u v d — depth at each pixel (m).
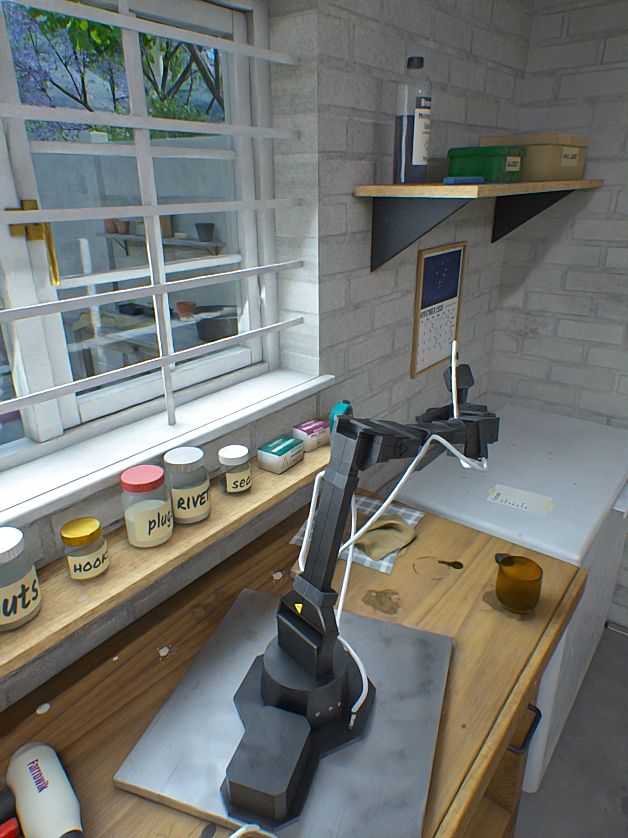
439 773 0.804
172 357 1.072
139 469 0.939
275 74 1.202
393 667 0.952
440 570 1.209
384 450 0.776
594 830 1.608
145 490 0.901
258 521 1.323
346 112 1.242
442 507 1.535
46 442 0.994
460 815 0.753
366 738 0.834
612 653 2.184
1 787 0.794
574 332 2.079
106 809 0.764
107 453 1.002
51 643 0.774
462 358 2.065
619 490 1.627
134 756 0.812
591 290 2.003
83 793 0.783
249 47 1.054
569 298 2.054
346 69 1.210
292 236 1.302
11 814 0.728
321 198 1.240
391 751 0.815
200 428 1.098
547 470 1.722
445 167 1.643
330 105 1.196
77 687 0.942
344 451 0.790
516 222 1.950
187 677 0.936
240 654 0.979
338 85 1.202
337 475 0.796
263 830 0.721
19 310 0.833
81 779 0.801
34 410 0.964
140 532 0.922
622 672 2.102
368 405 1.605
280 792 0.708
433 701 0.891
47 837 0.686
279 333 1.417
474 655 0.997
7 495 0.872
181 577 1.162
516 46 1.826
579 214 1.955
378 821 0.730
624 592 2.266
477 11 1.584
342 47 1.185
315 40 1.125
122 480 0.906
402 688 0.913
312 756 0.799
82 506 0.939
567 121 1.895
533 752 1.596
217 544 1.227
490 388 2.340
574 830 1.607
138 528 0.919
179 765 0.799
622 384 2.036
